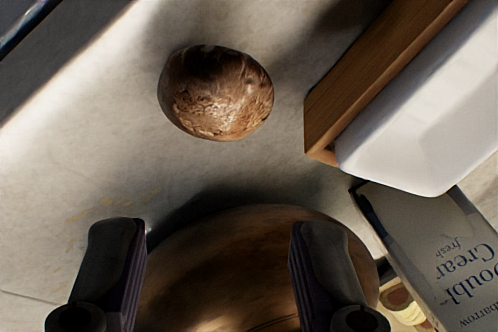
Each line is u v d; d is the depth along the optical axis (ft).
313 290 0.428
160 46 0.777
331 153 0.897
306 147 0.882
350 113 0.837
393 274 1.504
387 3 0.856
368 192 1.191
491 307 1.007
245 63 0.728
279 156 1.050
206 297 0.895
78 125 0.833
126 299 0.421
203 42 0.796
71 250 1.054
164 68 0.765
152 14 0.735
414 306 1.646
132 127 0.872
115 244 0.461
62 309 0.398
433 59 0.768
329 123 0.856
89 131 0.849
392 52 0.795
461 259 1.061
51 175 0.892
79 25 0.759
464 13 0.750
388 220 1.148
